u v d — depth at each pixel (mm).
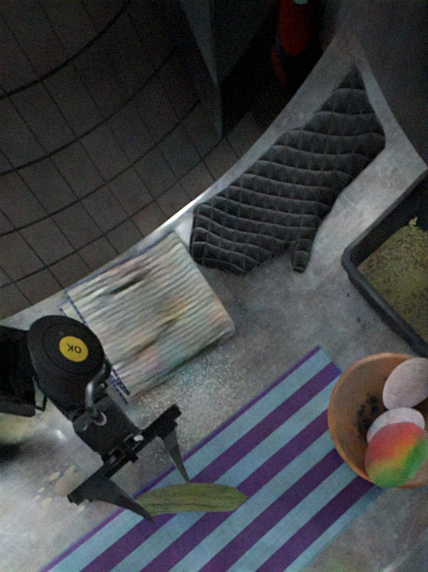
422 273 581
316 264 596
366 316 577
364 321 575
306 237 589
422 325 561
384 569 485
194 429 521
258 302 576
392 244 591
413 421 458
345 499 503
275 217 602
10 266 1594
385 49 700
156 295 547
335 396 480
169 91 1808
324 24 1655
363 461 477
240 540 483
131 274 551
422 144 688
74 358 319
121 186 1714
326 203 609
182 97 1809
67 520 483
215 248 571
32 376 329
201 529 484
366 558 488
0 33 1767
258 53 1746
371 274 577
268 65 1801
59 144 1722
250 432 521
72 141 1733
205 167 1762
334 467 513
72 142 1734
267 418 527
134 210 1696
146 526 482
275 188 612
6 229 1626
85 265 1621
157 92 1803
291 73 1618
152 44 1830
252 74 1761
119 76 1803
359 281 546
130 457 394
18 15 1786
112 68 1800
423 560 436
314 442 521
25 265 1601
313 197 609
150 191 1721
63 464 500
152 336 531
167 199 1718
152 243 591
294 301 579
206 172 1757
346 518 496
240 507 494
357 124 634
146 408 525
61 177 1696
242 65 1712
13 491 489
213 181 1751
